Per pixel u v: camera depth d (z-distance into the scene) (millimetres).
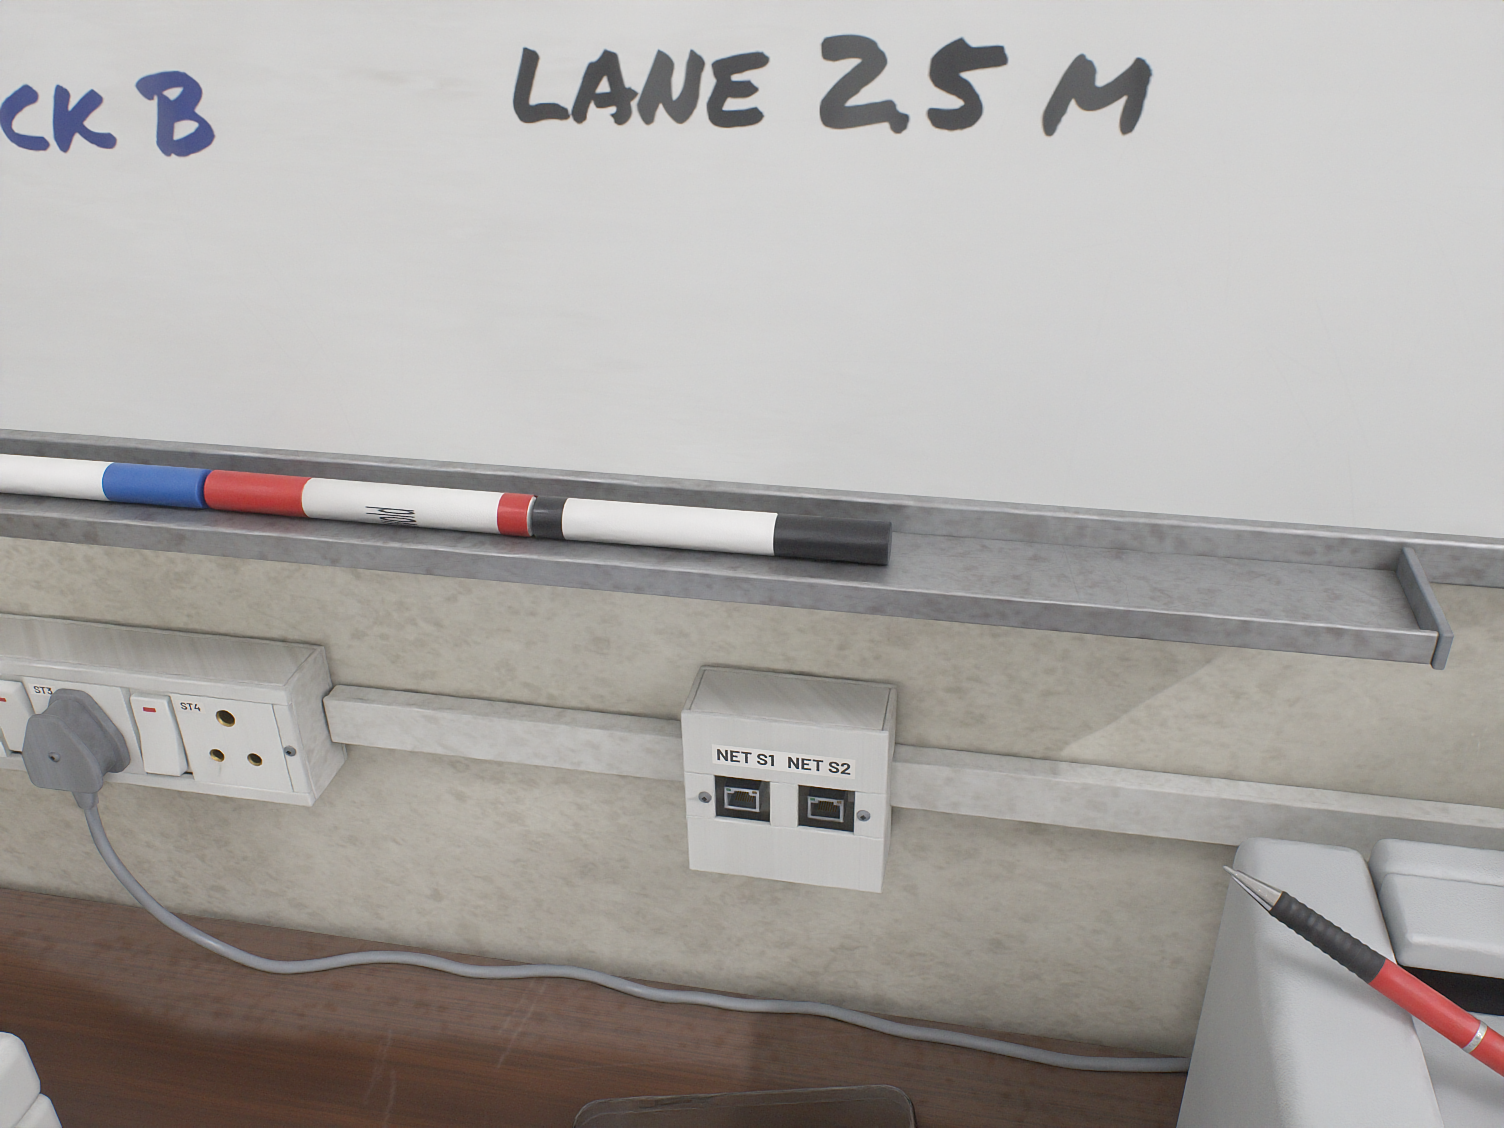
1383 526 474
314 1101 613
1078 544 495
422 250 495
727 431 507
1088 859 593
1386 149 413
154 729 609
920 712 571
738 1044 637
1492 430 450
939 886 618
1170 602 459
